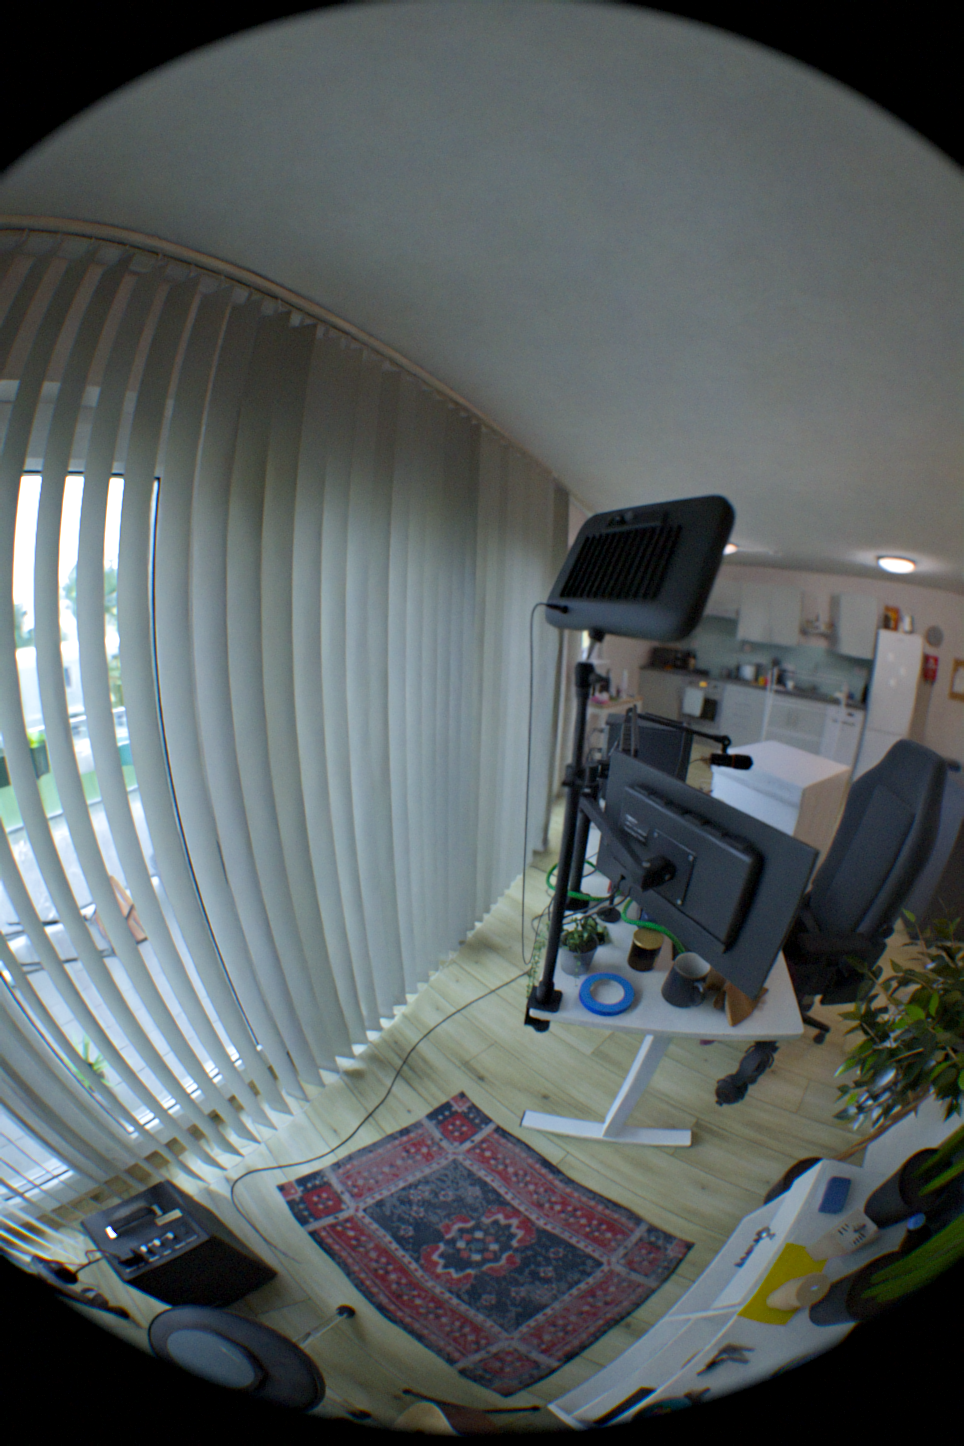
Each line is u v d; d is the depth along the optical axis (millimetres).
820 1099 902
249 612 840
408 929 1556
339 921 1199
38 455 456
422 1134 1011
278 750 990
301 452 896
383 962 1417
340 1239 569
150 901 669
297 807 1024
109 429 466
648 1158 879
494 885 2278
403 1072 1273
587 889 1283
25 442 331
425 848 1634
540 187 383
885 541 2221
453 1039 1451
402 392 1125
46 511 426
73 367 364
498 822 2188
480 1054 1382
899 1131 489
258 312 608
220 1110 780
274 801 939
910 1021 394
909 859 900
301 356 770
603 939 1036
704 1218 592
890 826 1081
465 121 221
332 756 1152
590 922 953
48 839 479
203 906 1007
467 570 1615
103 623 546
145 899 669
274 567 892
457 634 1598
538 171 340
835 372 735
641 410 1349
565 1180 834
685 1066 1246
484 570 1693
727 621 5374
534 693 2343
